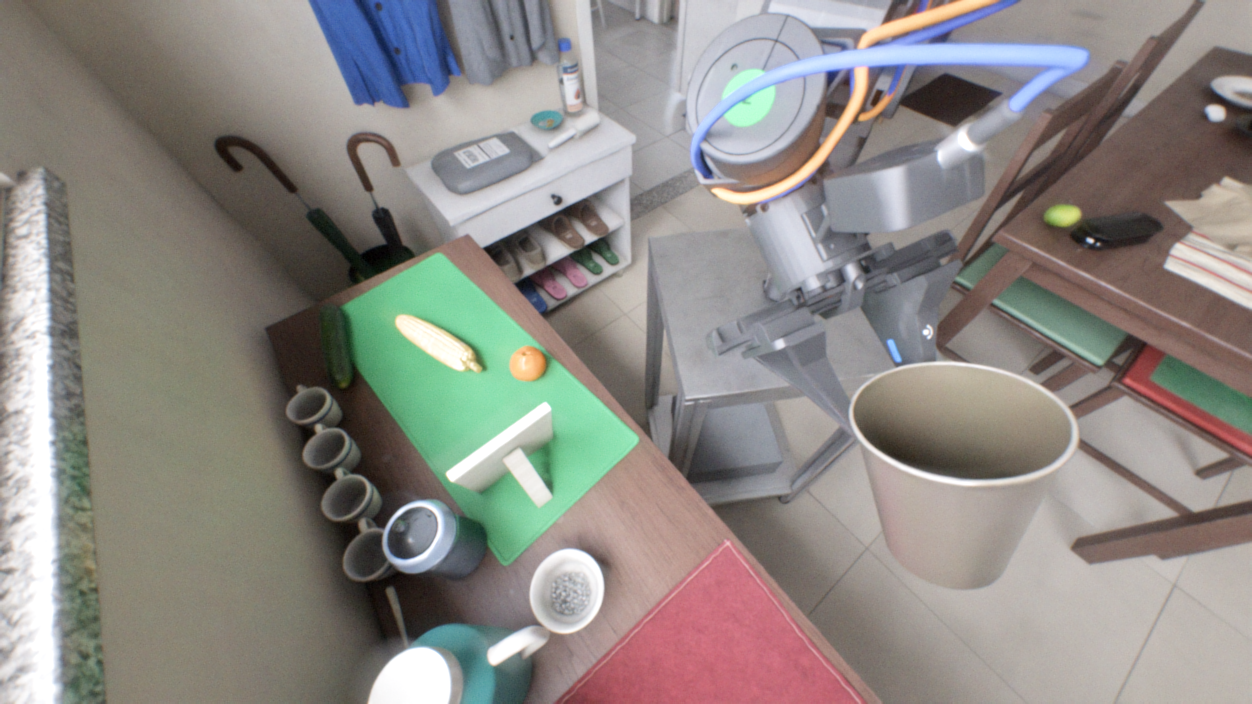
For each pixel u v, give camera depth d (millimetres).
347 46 946
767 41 184
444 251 888
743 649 496
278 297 1042
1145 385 1076
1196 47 2296
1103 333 1168
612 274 1953
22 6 736
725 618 514
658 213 2189
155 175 804
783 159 199
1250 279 855
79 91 729
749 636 503
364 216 1333
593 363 1681
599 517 584
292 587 439
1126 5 2397
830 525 1328
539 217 1368
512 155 1256
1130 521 1321
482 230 1265
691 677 483
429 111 1256
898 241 2039
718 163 209
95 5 798
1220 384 1072
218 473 443
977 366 231
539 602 493
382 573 509
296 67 1018
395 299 812
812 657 491
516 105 1405
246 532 427
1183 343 856
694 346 703
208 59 925
